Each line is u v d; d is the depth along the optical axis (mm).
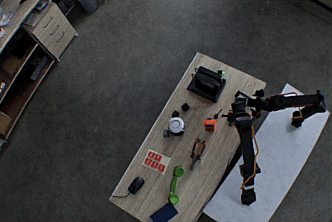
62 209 2680
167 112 1819
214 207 1642
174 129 1645
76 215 2638
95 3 3383
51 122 3031
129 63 3104
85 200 2677
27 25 2726
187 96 1832
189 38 3085
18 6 2489
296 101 1377
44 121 3052
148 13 3299
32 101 3174
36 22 2708
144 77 3014
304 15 2962
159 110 2862
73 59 3262
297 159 1644
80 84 3125
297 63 2781
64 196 2724
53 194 2749
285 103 1409
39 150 2943
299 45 2845
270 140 1716
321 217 2227
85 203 2667
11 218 2725
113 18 3366
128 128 2854
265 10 3060
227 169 2561
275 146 1698
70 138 2926
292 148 1673
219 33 3047
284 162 1655
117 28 3300
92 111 2985
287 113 1752
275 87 2738
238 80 1811
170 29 3166
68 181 2771
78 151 2861
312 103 1334
